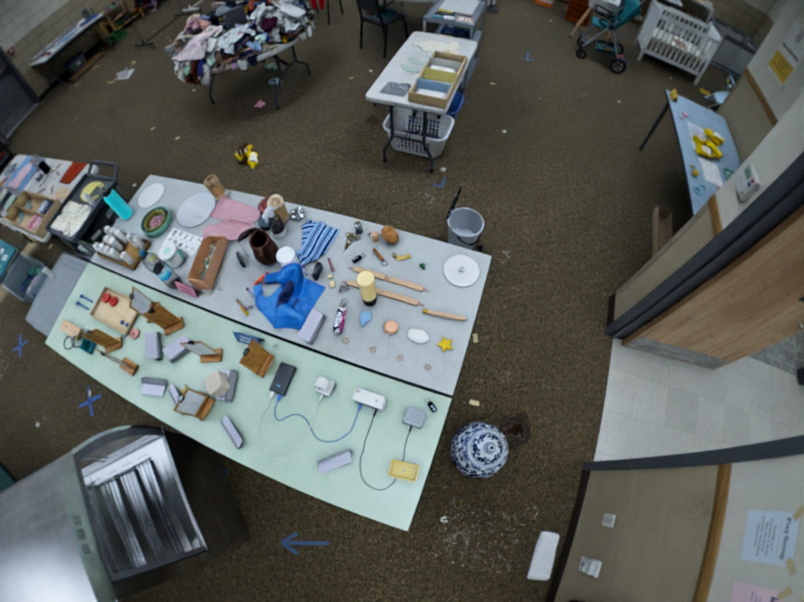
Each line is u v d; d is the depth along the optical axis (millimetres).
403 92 2406
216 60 2608
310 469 1449
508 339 2440
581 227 2808
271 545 1930
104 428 2189
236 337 1649
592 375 2325
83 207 1998
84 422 2200
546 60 3887
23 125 4060
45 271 1895
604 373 2327
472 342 2437
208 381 1537
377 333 1685
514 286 2597
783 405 2135
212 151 3254
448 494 2058
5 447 2066
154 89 3898
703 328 1849
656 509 1239
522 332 2458
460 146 3172
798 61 1435
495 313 2516
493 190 2955
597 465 1907
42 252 2866
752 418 2121
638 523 1318
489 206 2886
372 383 1595
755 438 2056
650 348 2292
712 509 927
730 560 743
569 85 3660
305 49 4015
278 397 1556
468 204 2894
